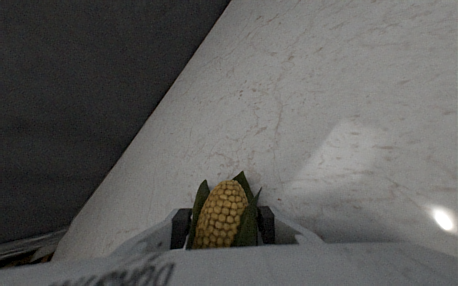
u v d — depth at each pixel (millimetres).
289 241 68
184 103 285
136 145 366
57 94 272
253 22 242
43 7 221
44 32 236
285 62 154
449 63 78
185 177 179
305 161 99
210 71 270
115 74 318
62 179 367
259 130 137
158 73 365
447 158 65
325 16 145
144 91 375
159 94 404
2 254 342
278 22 195
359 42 112
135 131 401
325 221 80
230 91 198
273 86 150
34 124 276
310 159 98
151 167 254
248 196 103
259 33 214
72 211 434
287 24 180
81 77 286
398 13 104
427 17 92
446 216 60
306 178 95
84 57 276
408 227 64
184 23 342
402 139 75
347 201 78
